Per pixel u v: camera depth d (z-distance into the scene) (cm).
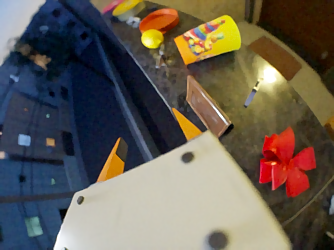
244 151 19.1
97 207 5.2
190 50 22.0
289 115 16.8
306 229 10.0
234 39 18.9
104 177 9.9
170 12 34.7
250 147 18.8
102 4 58.5
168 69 29.1
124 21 46.4
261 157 17.6
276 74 19.0
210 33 19.4
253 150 18.5
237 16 109.9
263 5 82.8
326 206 9.3
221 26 18.2
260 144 18.2
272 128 17.8
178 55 29.1
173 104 26.3
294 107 16.5
